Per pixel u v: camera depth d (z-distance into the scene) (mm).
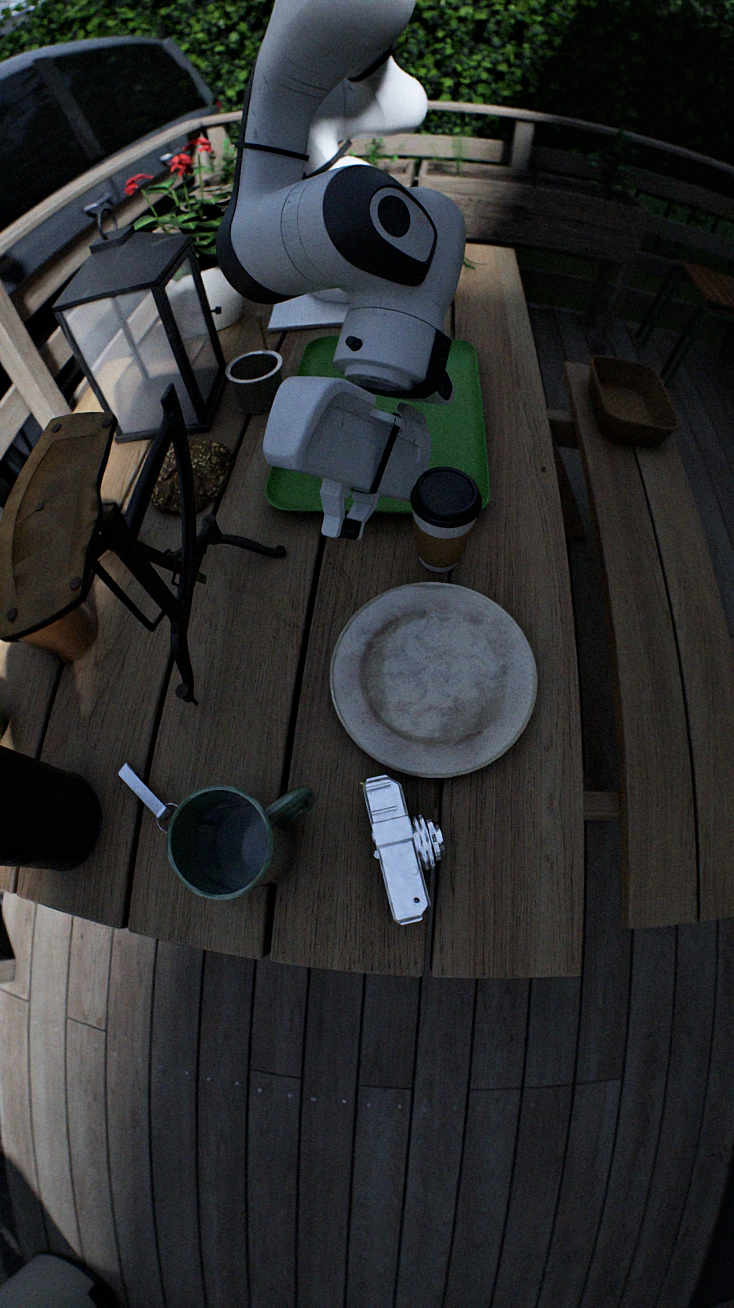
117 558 525
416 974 369
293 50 196
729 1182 691
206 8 1117
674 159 1890
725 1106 806
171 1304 498
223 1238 649
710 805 710
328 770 437
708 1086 838
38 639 410
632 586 871
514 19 1263
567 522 1394
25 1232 523
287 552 529
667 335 2035
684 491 978
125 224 1133
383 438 406
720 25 915
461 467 578
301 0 152
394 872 349
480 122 1918
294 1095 854
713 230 2425
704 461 1654
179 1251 608
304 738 449
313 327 711
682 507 958
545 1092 864
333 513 407
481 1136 819
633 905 651
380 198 254
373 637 474
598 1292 562
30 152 752
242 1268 606
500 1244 672
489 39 1398
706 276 1457
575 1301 553
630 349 1940
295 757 441
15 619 205
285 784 450
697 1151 757
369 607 483
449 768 423
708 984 955
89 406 1072
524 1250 659
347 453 370
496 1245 671
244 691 465
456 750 431
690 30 1053
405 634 486
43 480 234
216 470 555
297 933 379
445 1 1140
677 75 1358
